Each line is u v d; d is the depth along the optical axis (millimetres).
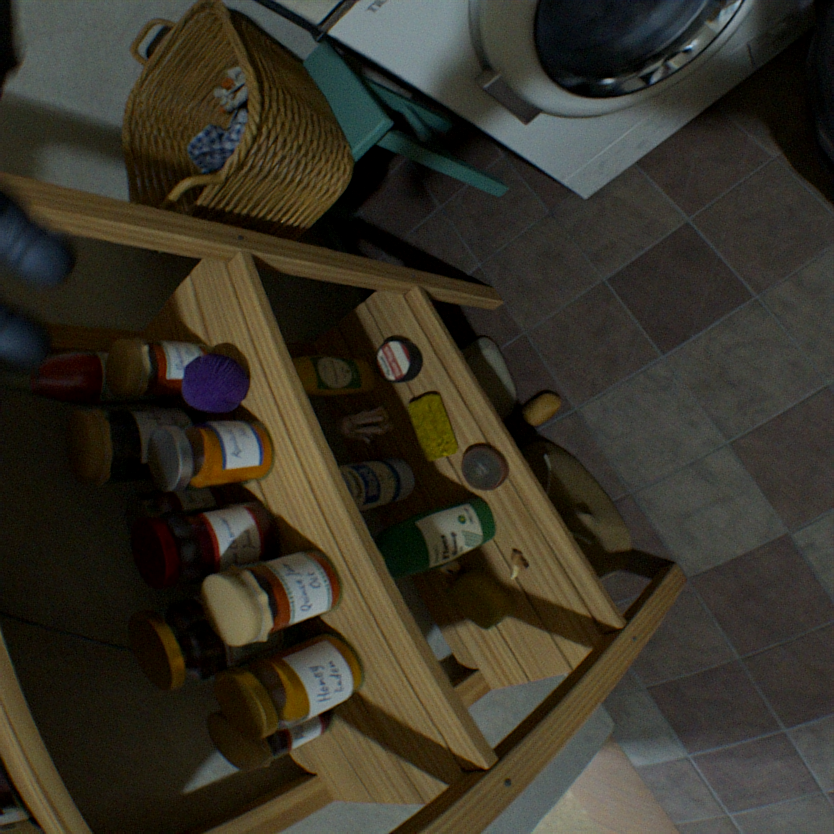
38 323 98
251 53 752
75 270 781
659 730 792
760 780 655
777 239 878
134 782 341
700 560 846
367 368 923
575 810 816
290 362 566
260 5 1016
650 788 757
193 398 528
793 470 796
